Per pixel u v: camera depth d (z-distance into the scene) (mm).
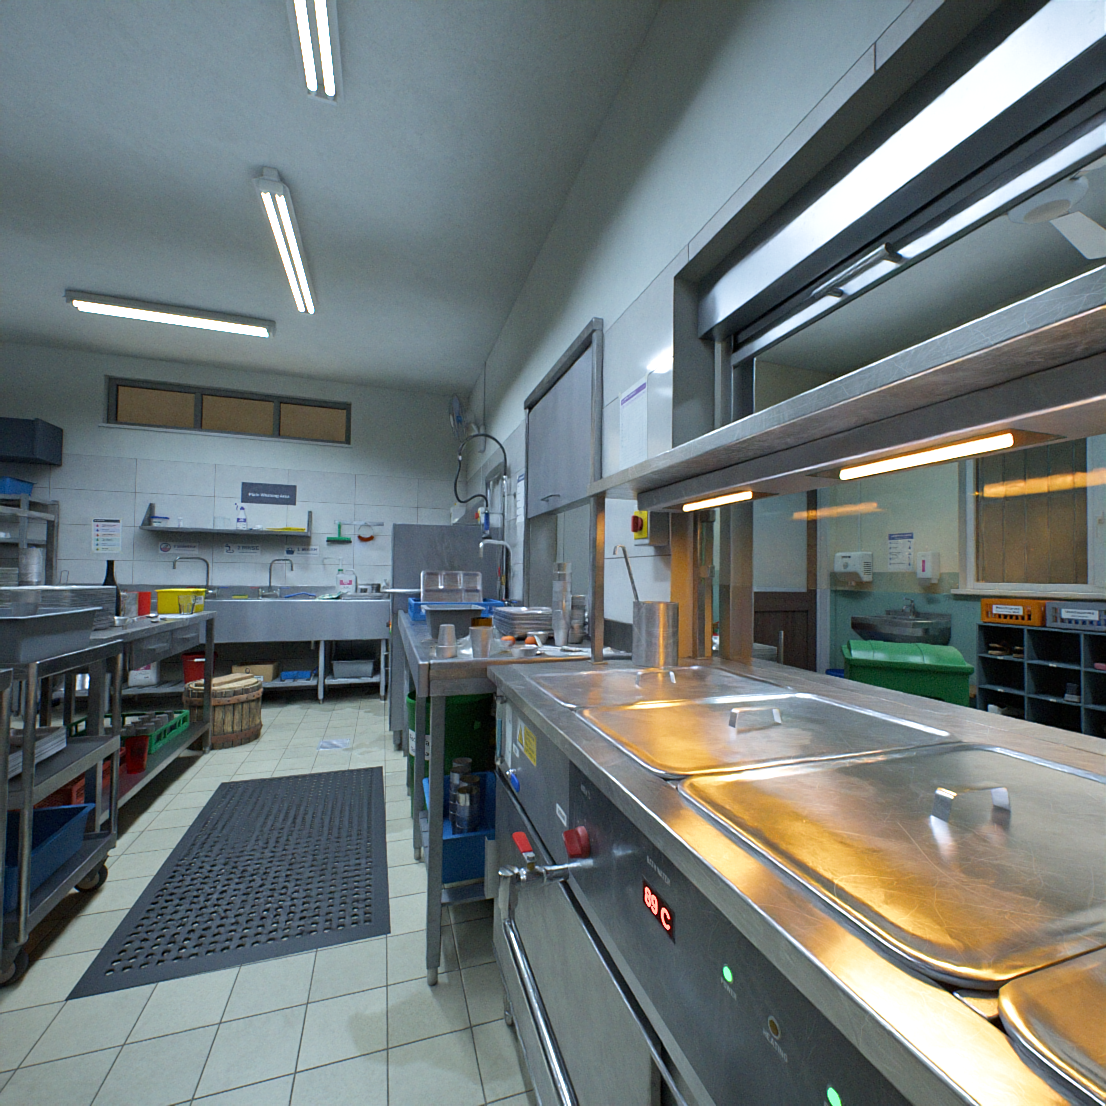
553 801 893
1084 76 751
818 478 896
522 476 3249
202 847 2128
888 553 4184
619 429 1913
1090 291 417
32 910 1437
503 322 3838
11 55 1887
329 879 1906
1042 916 370
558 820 867
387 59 1881
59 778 1534
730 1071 436
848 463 776
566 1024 817
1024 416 546
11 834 1741
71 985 1417
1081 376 500
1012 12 798
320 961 1517
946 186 964
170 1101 1112
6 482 3985
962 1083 250
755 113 1232
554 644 1942
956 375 550
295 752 3256
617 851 651
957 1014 290
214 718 3270
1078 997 299
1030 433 599
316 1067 1196
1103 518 2980
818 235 1151
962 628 3641
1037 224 2698
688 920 500
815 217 1160
